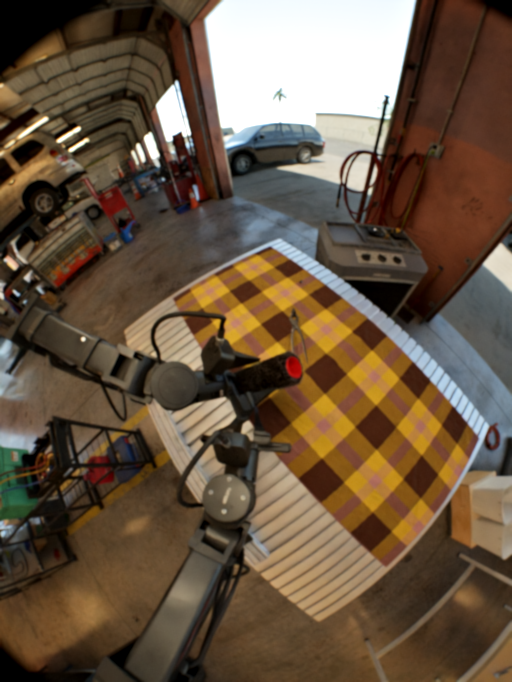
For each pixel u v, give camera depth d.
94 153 5.144
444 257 1.207
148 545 0.873
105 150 5.581
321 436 0.489
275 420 0.507
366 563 0.326
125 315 1.835
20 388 1.338
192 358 0.586
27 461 0.418
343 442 0.481
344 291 0.714
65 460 0.497
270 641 0.536
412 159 0.813
